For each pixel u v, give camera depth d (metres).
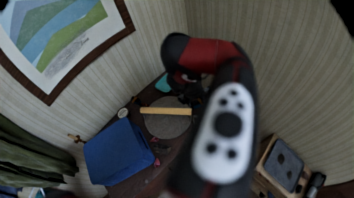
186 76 0.279
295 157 0.522
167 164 0.474
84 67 0.345
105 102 0.540
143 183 0.457
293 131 0.486
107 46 0.359
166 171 0.606
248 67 0.150
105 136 0.448
